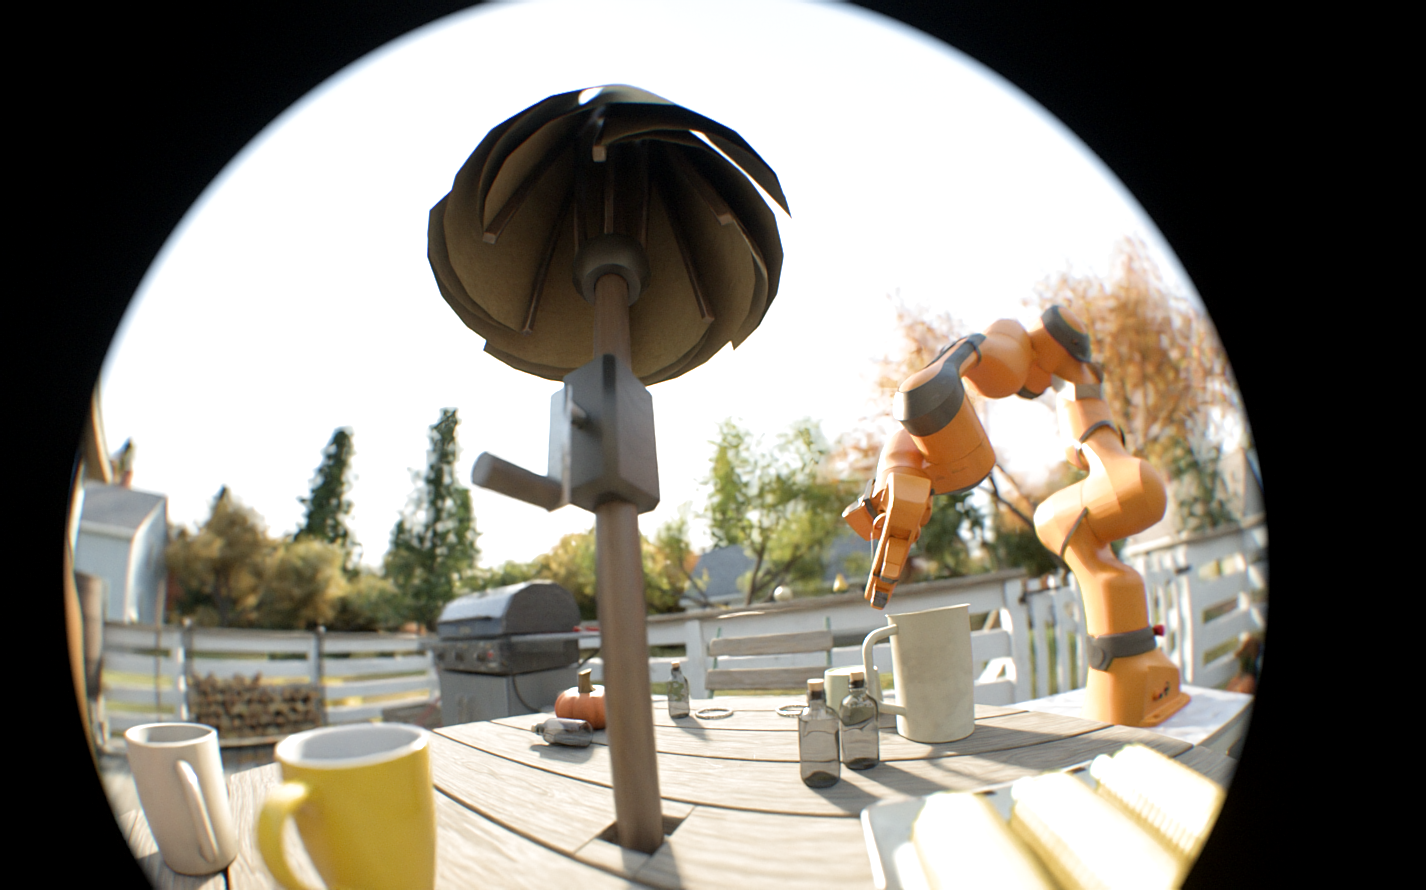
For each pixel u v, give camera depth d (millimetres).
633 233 531
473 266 302
